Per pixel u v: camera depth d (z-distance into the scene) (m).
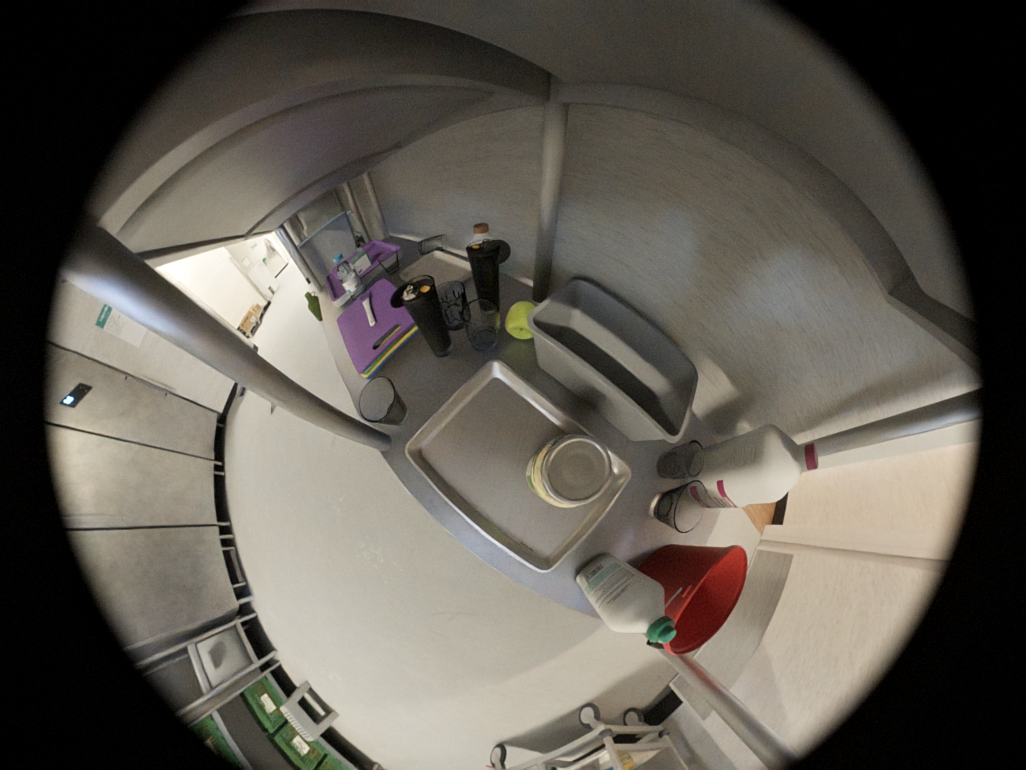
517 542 0.278
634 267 0.308
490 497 0.312
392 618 0.277
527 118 0.115
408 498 0.524
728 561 0.100
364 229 0.913
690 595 0.077
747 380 0.213
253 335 1.068
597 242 0.323
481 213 0.436
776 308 0.089
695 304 0.250
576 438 0.193
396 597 0.339
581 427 0.334
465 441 0.350
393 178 0.411
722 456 0.226
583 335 0.454
